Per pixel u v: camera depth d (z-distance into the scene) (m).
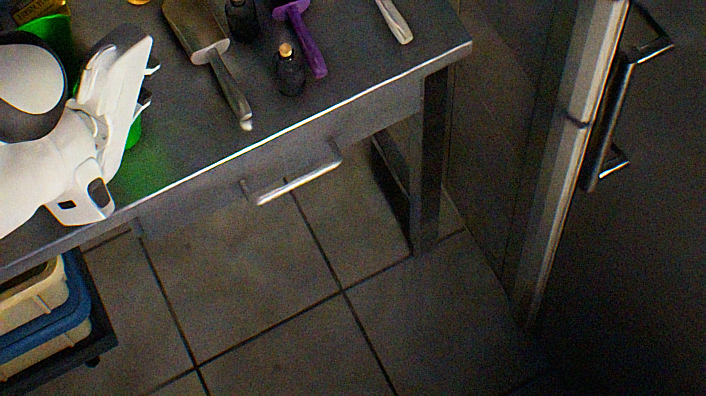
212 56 1.687
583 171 1.539
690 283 1.555
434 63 1.716
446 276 2.487
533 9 1.638
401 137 2.630
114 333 2.313
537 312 2.315
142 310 2.481
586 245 1.872
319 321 2.455
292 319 2.459
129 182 1.640
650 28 1.341
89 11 1.765
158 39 1.739
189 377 2.416
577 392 2.294
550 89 1.712
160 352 2.441
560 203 1.864
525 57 1.751
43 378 2.271
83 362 2.303
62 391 2.415
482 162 2.211
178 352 2.439
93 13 1.763
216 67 1.682
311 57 1.687
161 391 2.406
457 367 2.404
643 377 1.896
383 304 2.466
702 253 1.479
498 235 2.330
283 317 2.462
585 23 1.455
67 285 2.163
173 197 1.664
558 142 1.731
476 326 2.438
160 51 1.730
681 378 1.740
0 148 1.253
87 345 2.302
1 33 1.183
